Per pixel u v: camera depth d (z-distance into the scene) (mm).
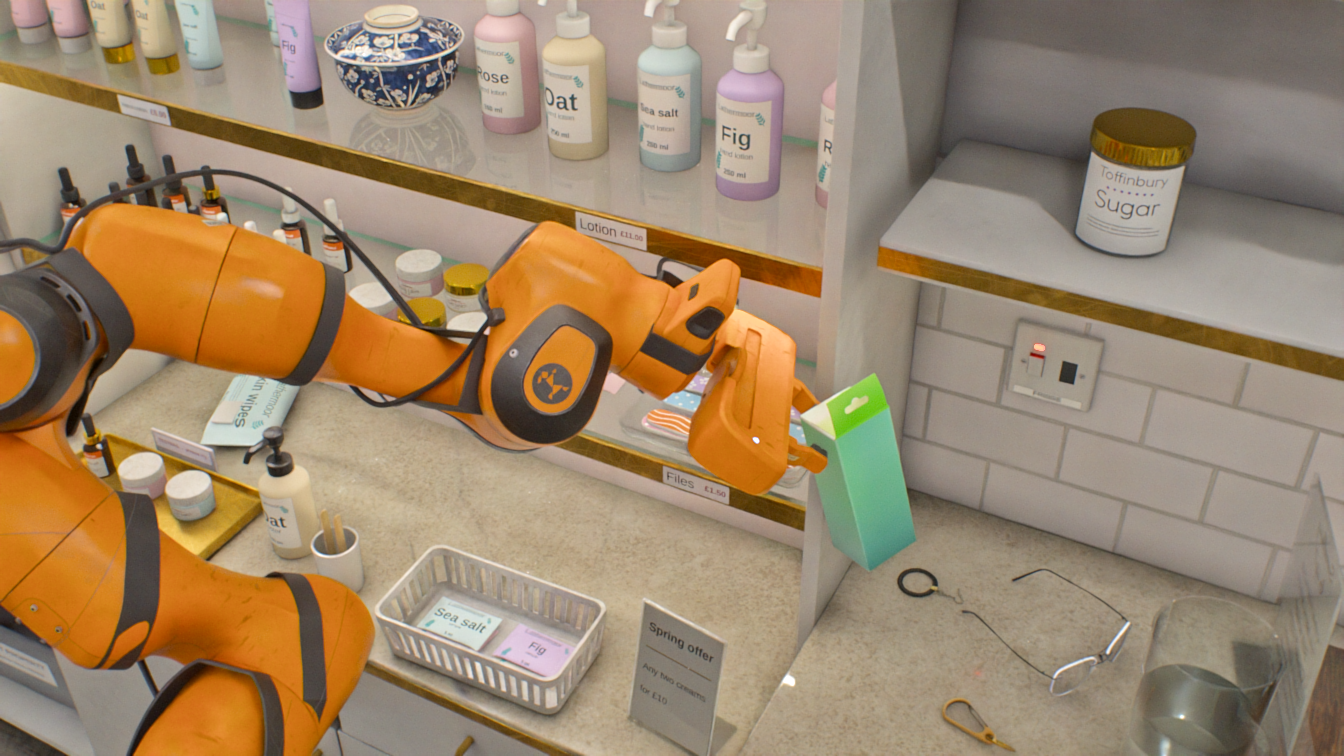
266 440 1525
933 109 1203
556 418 1001
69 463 938
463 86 1500
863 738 1193
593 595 1556
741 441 1014
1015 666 1265
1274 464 1252
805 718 1212
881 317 1232
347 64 1309
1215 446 1272
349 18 1531
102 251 914
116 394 1891
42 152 1672
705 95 1349
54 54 1650
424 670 1459
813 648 1285
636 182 1450
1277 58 1078
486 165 1546
